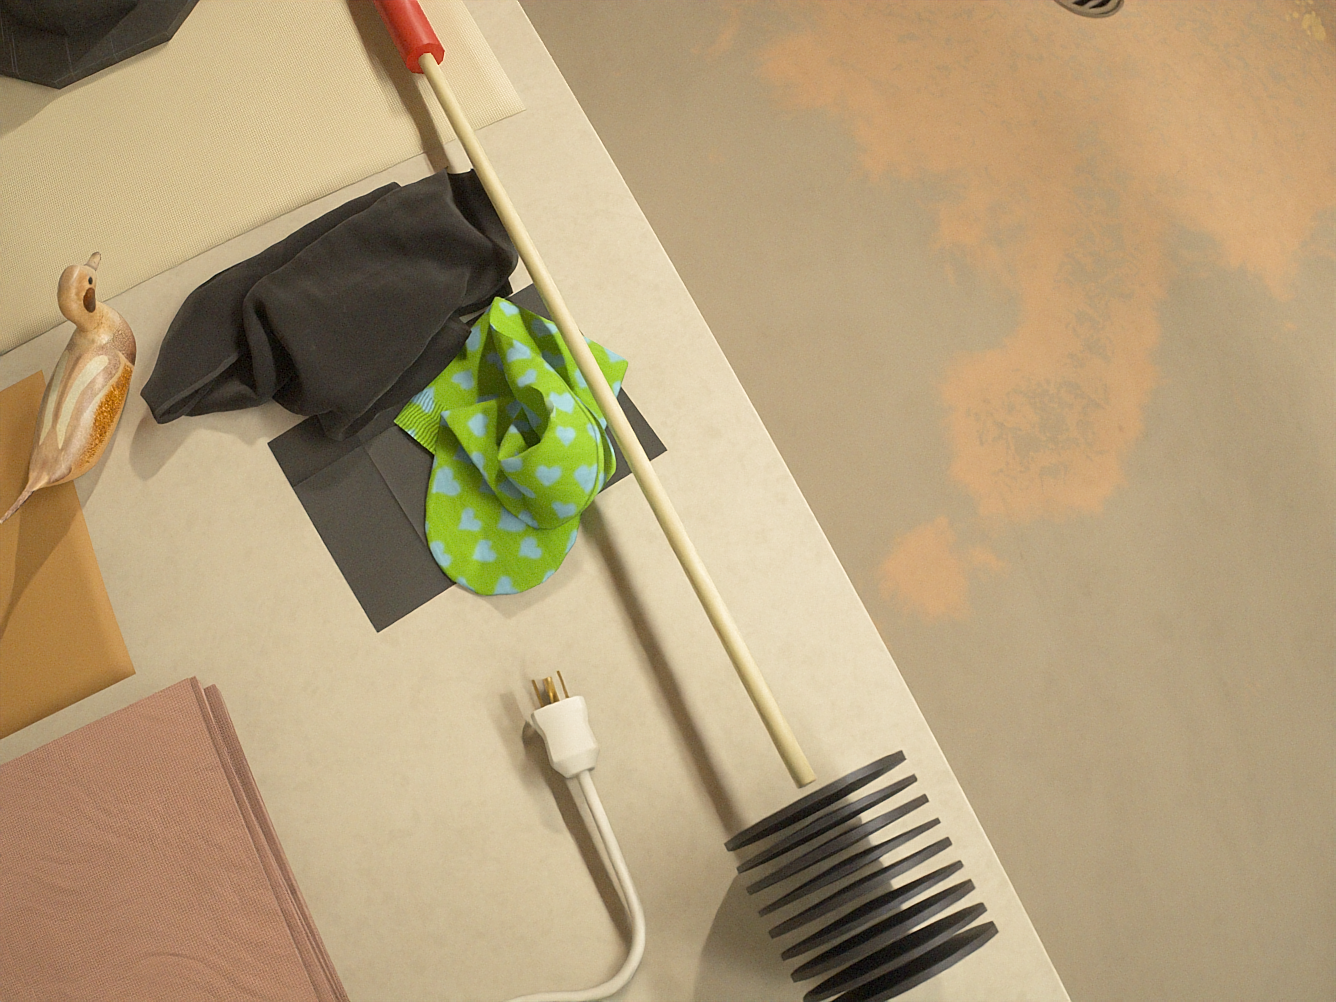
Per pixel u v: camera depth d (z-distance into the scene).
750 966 0.532
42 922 0.513
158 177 0.685
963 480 1.548
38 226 0.675
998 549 1.515
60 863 0.523
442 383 0.632
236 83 0.709
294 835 0.554
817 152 1.727
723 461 0.618
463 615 0.591
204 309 0.632
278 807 0.558
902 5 1.831
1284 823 1.380
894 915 0.499
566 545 0.601
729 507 0.609
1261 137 1.749
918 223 1.684
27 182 0.688
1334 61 1.815
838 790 0.481
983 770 1.417
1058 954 1.336
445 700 0.576
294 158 0.686
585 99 1.764
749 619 0.589
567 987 0.529
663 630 0.588
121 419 0.630
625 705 0.575
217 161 0.687
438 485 0.611
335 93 0.703
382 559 0.601
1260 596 1.486
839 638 0.585
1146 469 1.551
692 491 0.612
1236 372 1.601
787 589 0.594
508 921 0.540
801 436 1.571
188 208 0.676
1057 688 1.451
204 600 0.594
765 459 0.618
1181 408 1.582
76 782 0.537
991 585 1.498
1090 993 1.318
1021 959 0.529
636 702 0.576
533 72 0.707
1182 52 1.808
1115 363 1.606
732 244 1.672
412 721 0.573
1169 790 1.402
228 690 0.578
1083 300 1.640
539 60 0.710
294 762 0.566
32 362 0.644
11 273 0.664
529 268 0.624
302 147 0.689
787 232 1.679
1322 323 1.630
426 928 0.539
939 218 1.687
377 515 0.609
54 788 0.536
